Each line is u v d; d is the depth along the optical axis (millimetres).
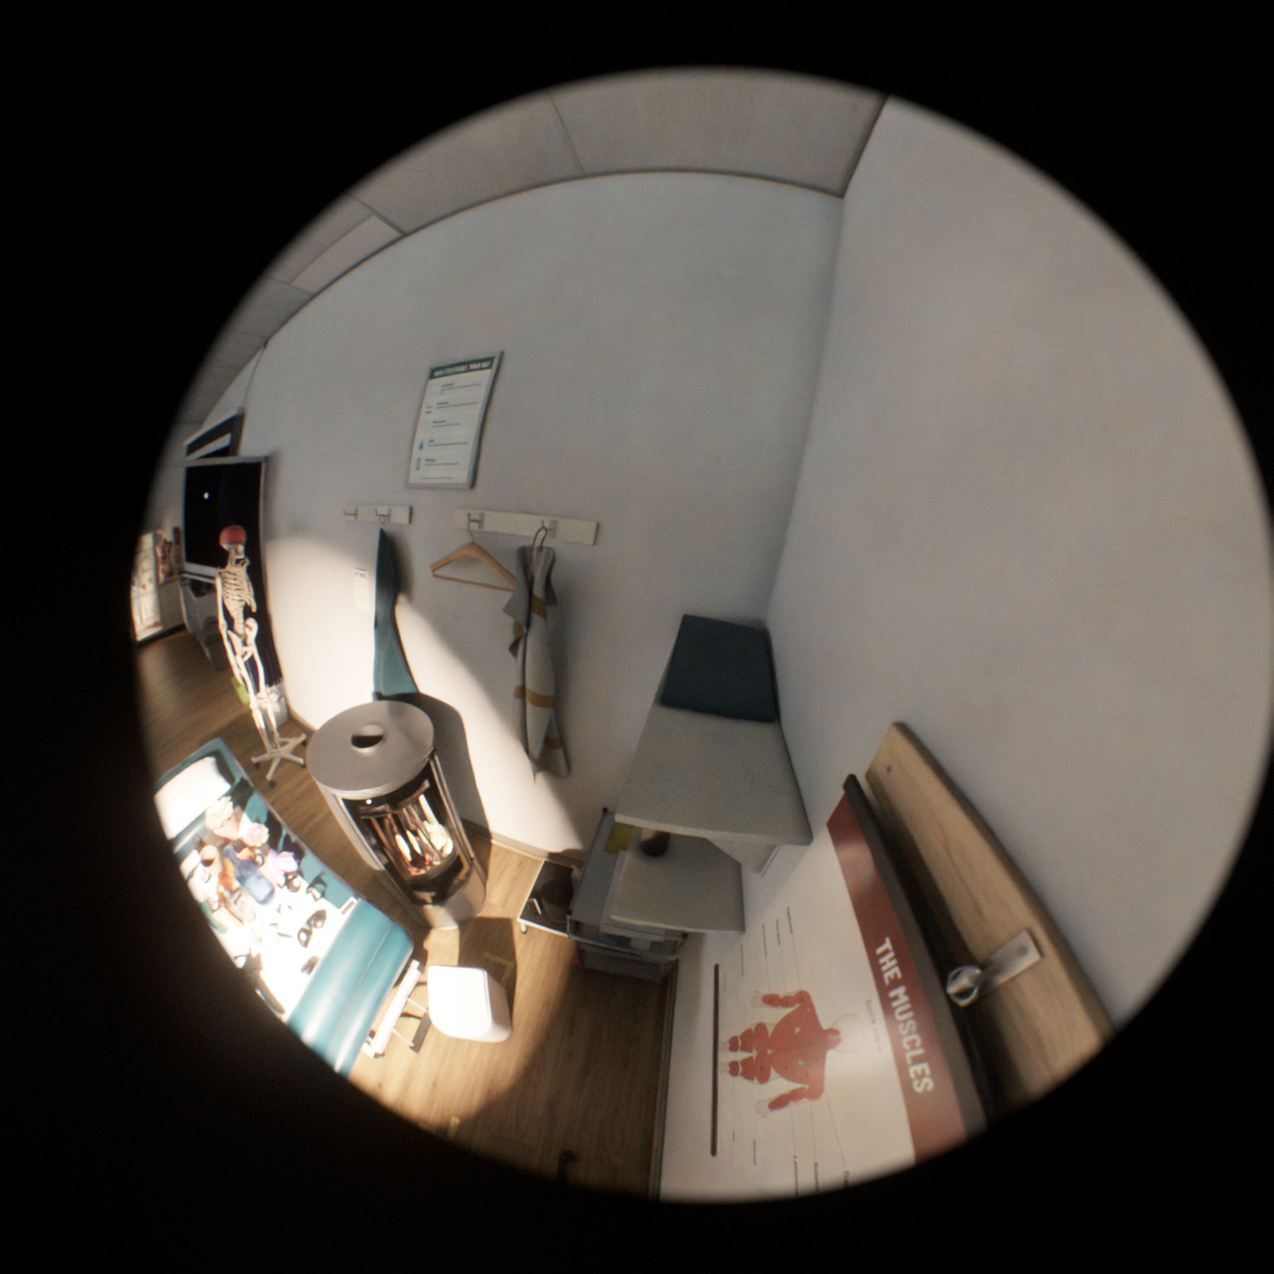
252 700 773
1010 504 173
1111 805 66
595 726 1198
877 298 375
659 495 943
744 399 843
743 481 925
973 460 212
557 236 576
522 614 895
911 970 109
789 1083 109
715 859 670
